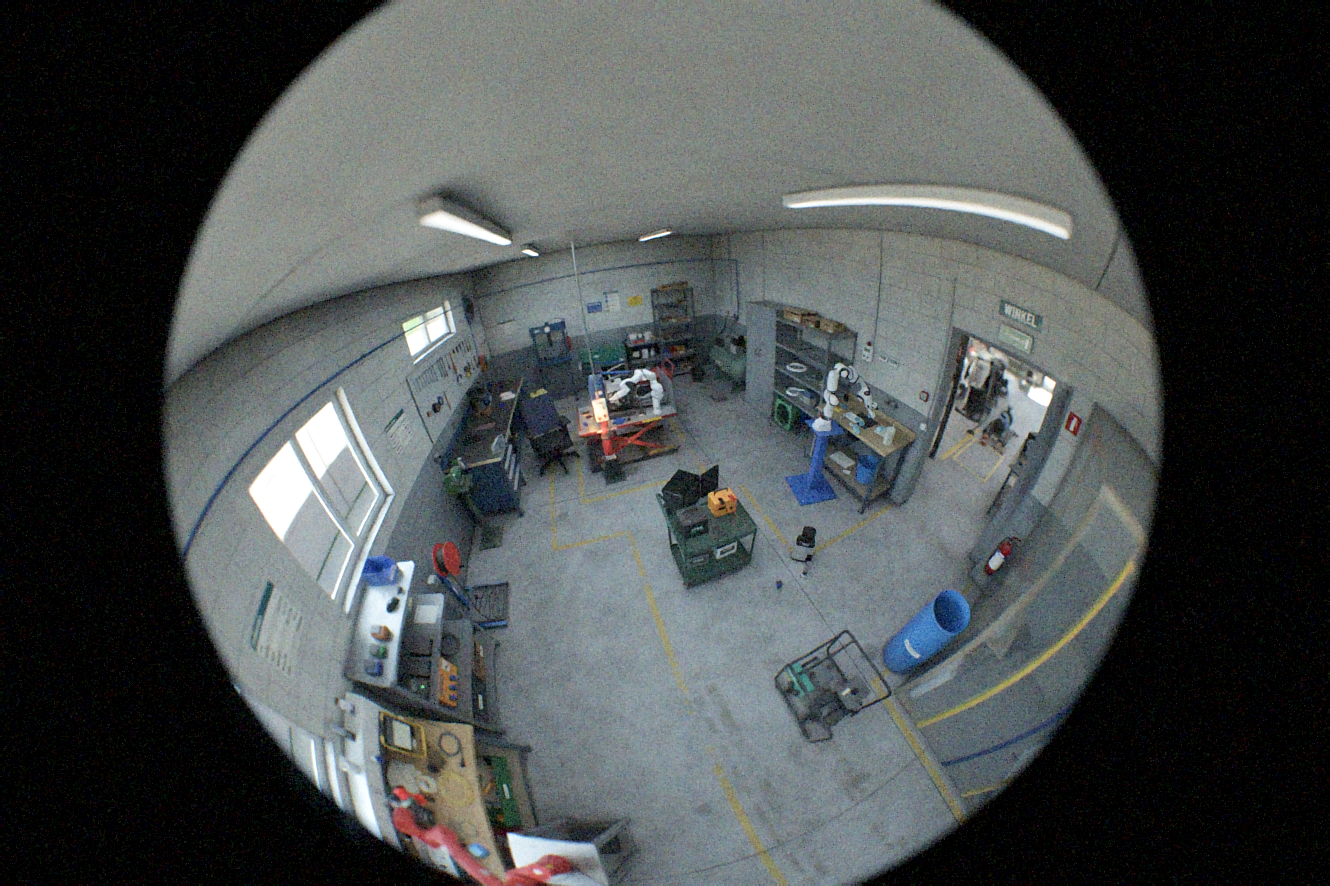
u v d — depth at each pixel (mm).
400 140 256
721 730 1447
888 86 198
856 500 3227
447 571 1969
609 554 3020
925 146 362
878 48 110
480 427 3731
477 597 2476
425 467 2570
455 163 476
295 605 541
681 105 433
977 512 2511
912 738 870
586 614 2420
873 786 651
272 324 671
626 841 579
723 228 4199
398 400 2258
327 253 538
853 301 3104
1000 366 4032
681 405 5685
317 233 362
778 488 3614
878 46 106
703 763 1223
